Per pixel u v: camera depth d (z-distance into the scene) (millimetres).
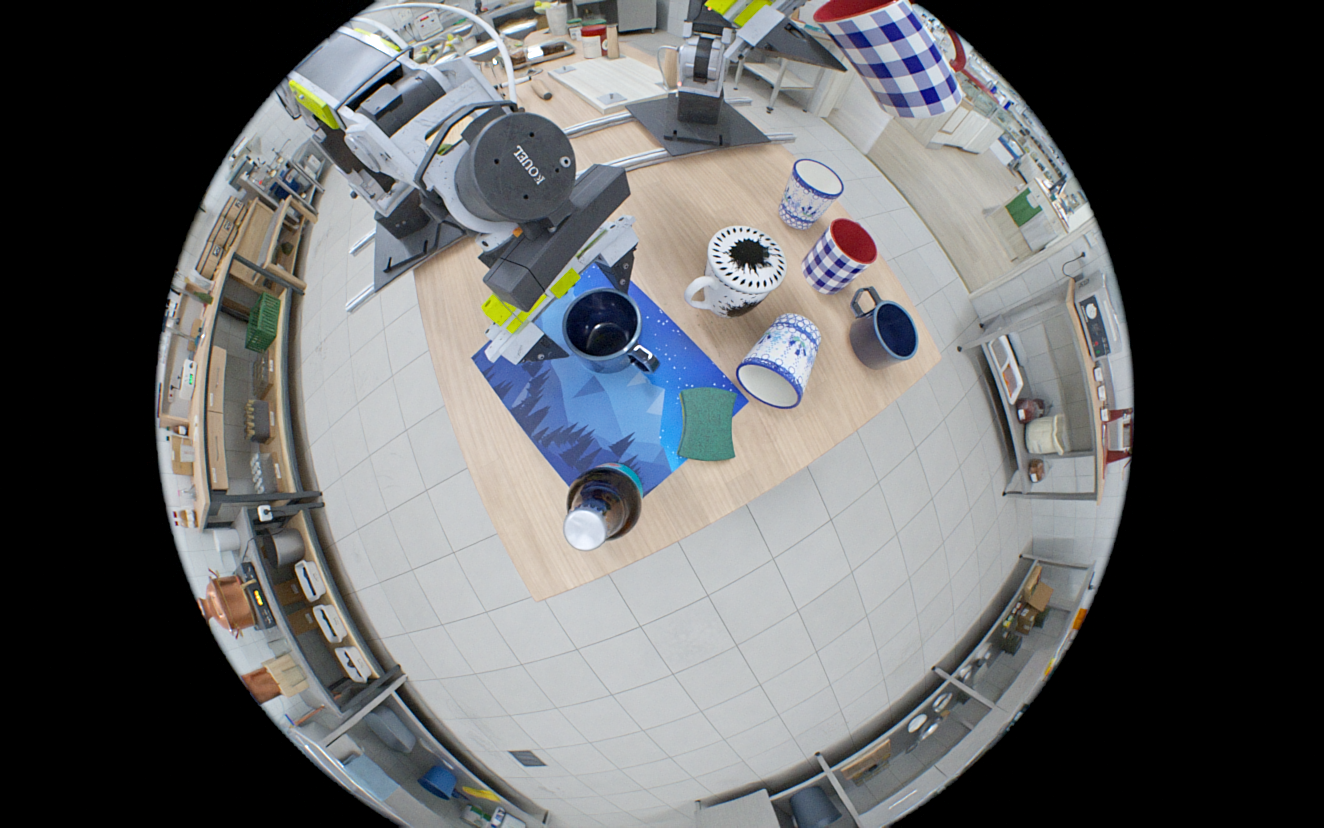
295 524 980
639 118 435
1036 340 888
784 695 1029
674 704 1040
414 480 1207
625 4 1383
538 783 902
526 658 1082
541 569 351
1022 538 1071
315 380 1292
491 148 100
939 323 1308
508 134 101
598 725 1016
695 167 441
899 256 1372
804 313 398
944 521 1141
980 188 1598
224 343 794
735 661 1076
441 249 416
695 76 319
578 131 451
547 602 1129
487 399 383
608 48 470
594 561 353
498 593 1133
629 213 425
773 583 1133
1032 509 1093
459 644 1083
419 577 1135
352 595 1098
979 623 996
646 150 449
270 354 1092
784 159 449
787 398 353
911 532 1143
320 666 730
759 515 1179
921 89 69
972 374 1261
